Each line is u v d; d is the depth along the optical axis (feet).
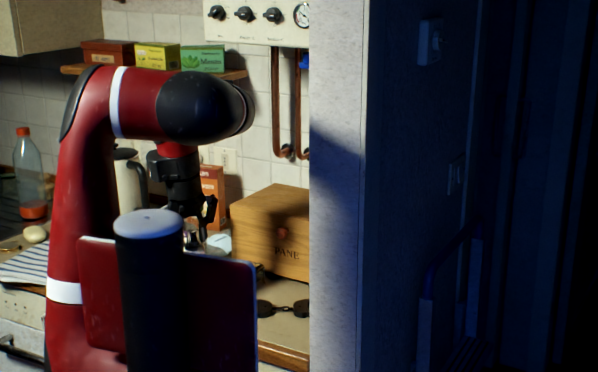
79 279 3.366
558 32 8.456
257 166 6.862
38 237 6.582
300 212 5.666
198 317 2.952
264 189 6.224
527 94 8.820
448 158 5.589
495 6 8.713
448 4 4.995
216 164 7.092
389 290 4.868
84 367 3.343
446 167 5.580
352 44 3.895
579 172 9.128
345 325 4.466
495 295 9.544
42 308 6.039
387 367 5.074
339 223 4.269
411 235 5.097
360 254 4.259
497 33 8.789
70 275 3.363
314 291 4.509
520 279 9.552
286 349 4.820
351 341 4.478
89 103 3.273
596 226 10.836
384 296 4.799
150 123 3.290
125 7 7.122
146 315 2.825
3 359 6.550
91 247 3.055
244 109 3.733
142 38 7.106
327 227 4.320
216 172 6.666
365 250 4.276
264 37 5.302
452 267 6.191
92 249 3.055
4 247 6.427
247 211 5.777
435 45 4.615
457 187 5.850
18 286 6.013
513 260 9.522
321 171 4.226
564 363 10.091
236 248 5.955
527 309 9.628
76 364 3.355
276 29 5.233
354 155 4.085
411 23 4.445
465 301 6.196
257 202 5.901
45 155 8.311
